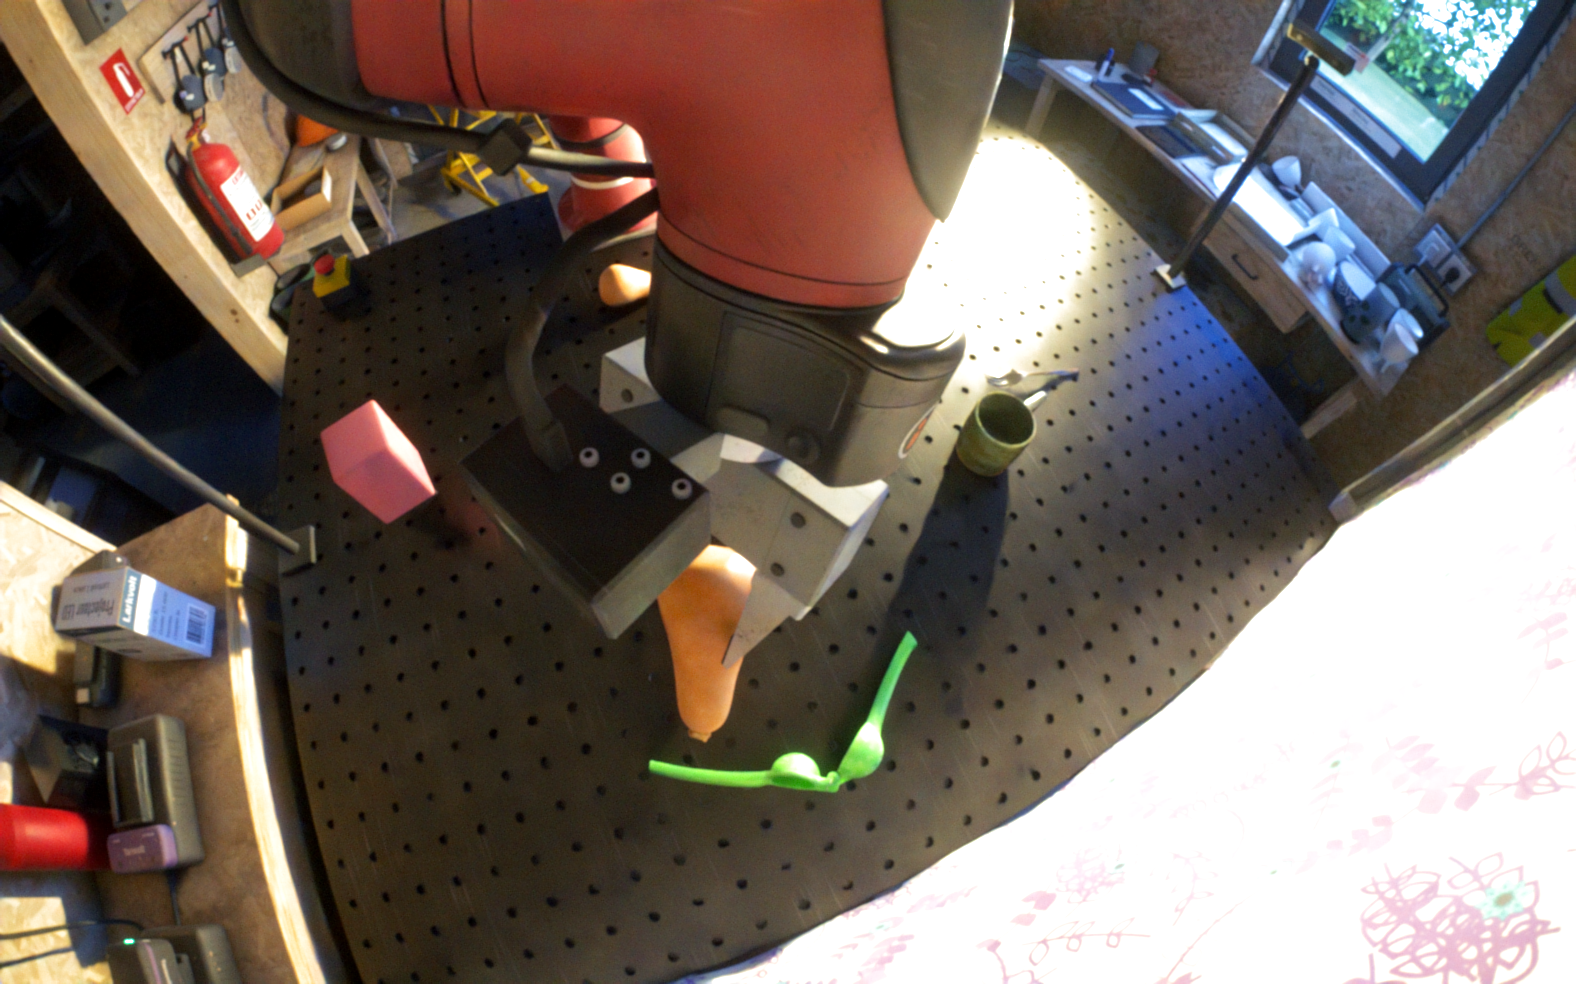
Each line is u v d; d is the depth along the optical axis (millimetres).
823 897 511
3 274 998
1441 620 265
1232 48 1397
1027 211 1082
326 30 77
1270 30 1234
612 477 159
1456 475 451
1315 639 451
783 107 114
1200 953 177
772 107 114
